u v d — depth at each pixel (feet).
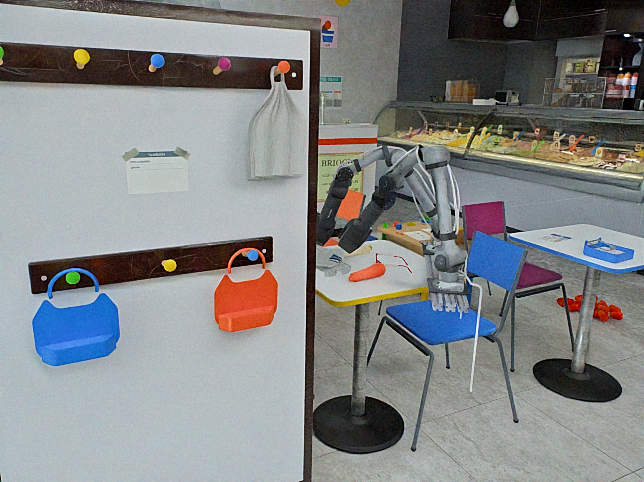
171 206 4.547
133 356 4.728
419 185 7.117
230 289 4.870
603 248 7.830
